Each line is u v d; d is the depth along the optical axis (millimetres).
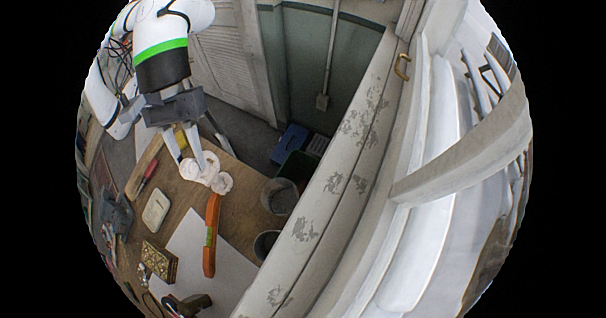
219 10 697
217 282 345
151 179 454
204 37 949
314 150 1257
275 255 203
